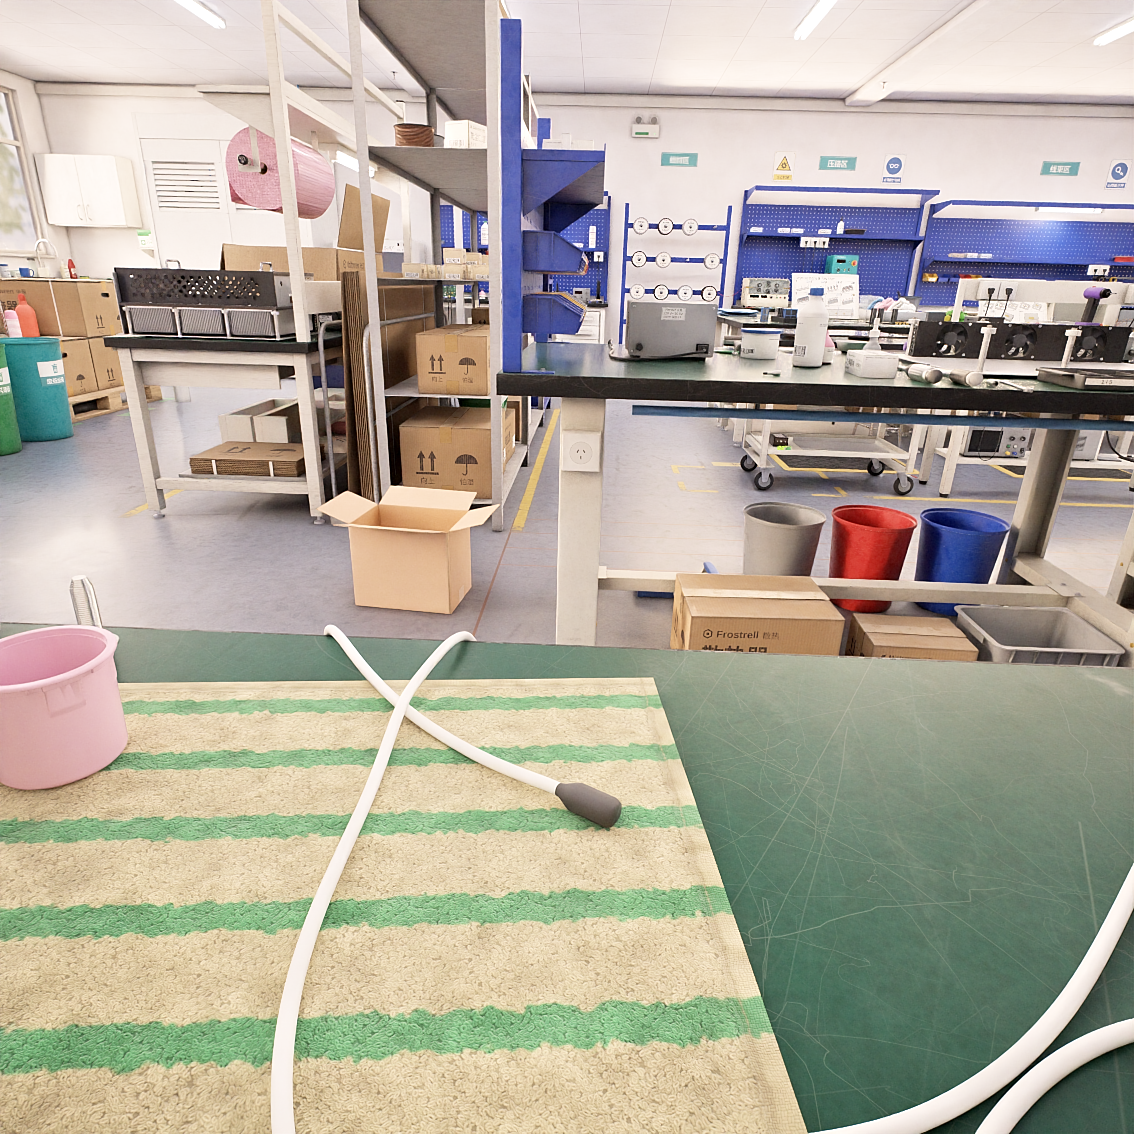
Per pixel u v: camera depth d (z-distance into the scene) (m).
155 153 6.595
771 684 0.354
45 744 0.255
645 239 7.410
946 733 0.319
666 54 5.715
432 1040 0.180
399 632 2.148
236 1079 0.170
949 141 6.995
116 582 2.437
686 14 4.861
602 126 7.058
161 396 5.936
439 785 0.271
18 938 0.205
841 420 1.730
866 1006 0.196
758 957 0.210
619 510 3.364
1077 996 0.195
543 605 2.354
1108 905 0.231
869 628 1.910
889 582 2.087
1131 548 2.301
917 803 0.275
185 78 6.824
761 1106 0.168
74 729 0.260
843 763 0.297
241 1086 0.169
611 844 0.245
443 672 0.357
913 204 7.203
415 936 0.209
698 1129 0.163
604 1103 0.168
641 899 0.223
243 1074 0.171
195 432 4.751
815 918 0.223
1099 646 1.858
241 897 0.220
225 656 0.366
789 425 5.575
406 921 0.213
